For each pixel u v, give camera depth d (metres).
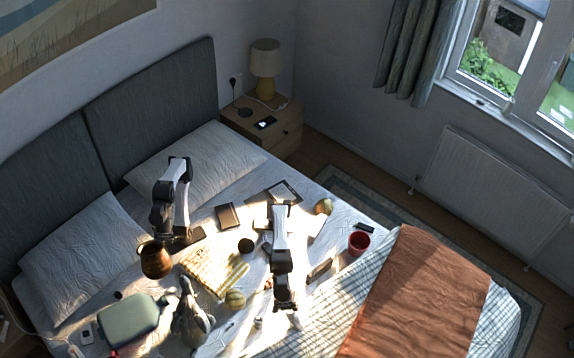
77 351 1.405
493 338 1.452
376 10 2.160
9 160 1.373
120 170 1.977
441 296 1.602
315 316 1.545
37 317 1.496
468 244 2.533
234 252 1.802
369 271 1.666
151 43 1.772
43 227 1.693
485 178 2.225
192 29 1.934
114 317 1.498
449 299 1.592
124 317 1.503
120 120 1.795
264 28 2.401
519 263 2.431
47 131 1.489
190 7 1.829
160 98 1.936
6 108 1.292
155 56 1.843
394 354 1.434
